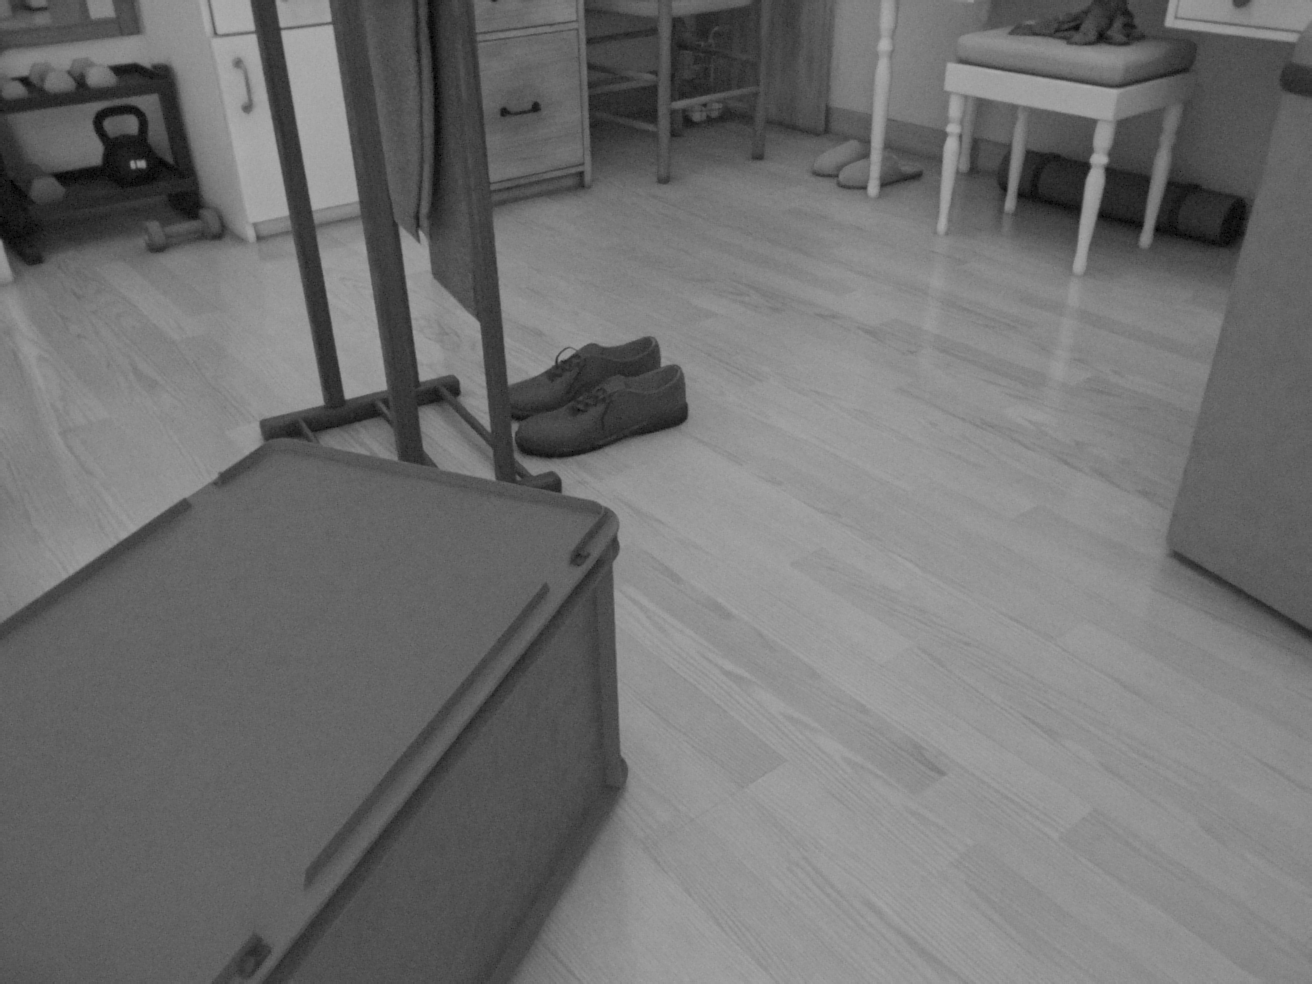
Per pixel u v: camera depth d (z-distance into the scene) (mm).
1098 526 1570
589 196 3000
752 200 2949
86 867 673
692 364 2058
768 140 3504
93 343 2179
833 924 1009
